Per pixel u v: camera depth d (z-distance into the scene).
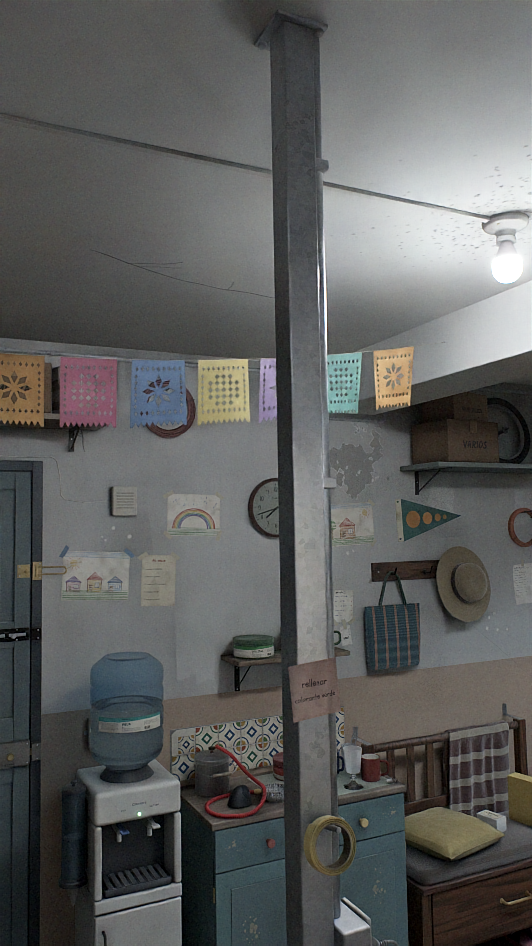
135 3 1.072
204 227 1.876
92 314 2.619
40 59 1.196
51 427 2.923
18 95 1.293
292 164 1.088
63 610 2.931
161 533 3.128
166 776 2.698
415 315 2.701
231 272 2.211
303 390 1.066
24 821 2.812
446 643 3.716
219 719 3.173
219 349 3.167
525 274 2.274
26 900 2.793
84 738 2.927
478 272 2.249
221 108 1.344
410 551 3.667
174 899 2.610
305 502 1.053
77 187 1.645
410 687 3.603
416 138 1.461
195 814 2.781
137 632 3.051
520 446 3.949
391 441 3.671
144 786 2.603
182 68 1.225
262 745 3.238
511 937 3.271
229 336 2.954
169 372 2.296
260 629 3.288
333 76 1.254
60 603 2.929
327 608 1.071
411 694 3.602
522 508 3.968
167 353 3.204
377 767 3.041
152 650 3.072
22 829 2.807
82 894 2.656
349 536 3.520
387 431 3.665
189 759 3.093
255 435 3.353
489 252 2.084
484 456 3.556
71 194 1.679
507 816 3.520
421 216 1.832
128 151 1.492
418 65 1.228
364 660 3.504
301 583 1.040
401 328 2.877
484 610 3.726
